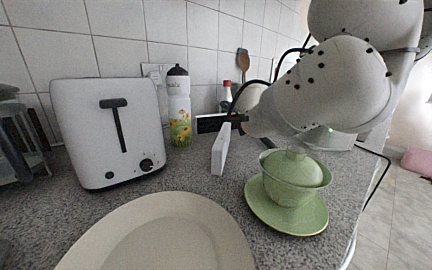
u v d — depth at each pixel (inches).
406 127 77.23
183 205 8.30
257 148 16.26
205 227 7.24
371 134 21.19
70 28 13.82
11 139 7.16
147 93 9.35
